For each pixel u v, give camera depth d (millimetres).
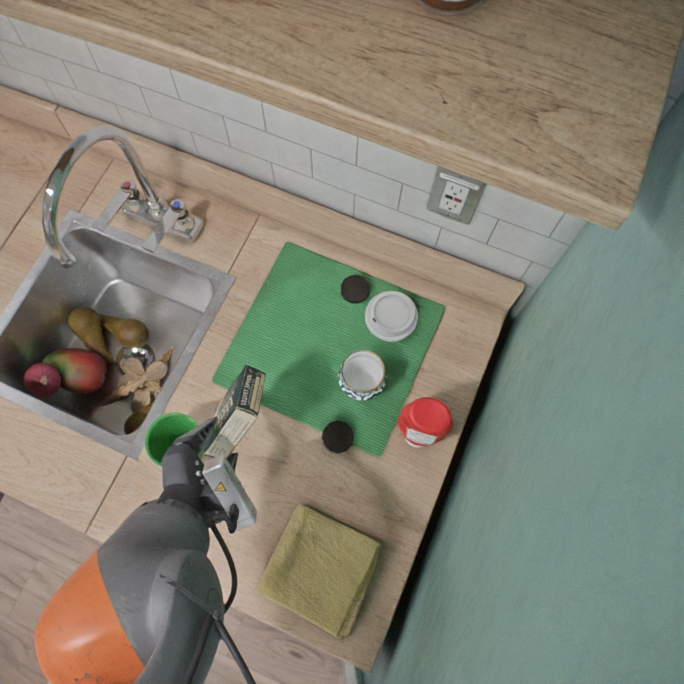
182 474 728
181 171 1137
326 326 1085
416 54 464
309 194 1058
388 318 1071
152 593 547
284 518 985
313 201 1073
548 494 493
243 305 1102
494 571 559
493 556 584
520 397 775
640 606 279
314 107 461
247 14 477
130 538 609
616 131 442
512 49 466
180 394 1050
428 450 1020
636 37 471
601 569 338
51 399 1252
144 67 923
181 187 1180
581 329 610
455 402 1046
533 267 973
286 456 1016
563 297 770
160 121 1047
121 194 1080
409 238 1050
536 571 445
